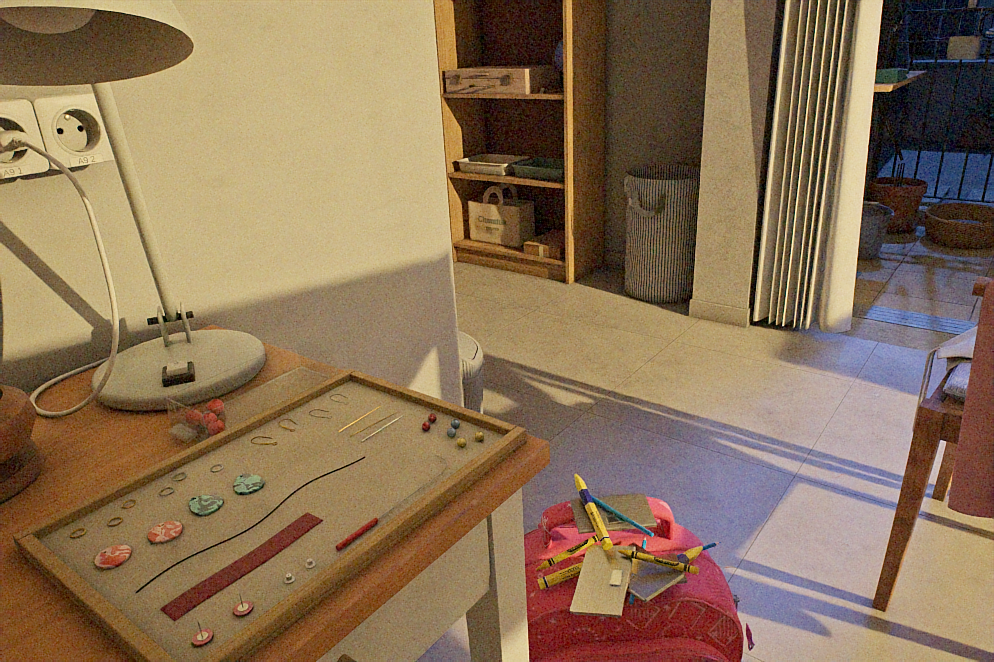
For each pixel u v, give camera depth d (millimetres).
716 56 2350
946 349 1283
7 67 406
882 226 3192
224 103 820
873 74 2150
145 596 423
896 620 1322
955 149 5734
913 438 1204
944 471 1606
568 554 836
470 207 3435
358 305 1053
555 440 1958
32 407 557
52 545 471
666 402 2124
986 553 1473
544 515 900
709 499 1684
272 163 887
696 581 836
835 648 1270
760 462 1815
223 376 675
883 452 1830
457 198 3443
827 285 2407
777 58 2300
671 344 2505
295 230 936
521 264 3290
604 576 798
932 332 2496
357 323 1059
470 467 521
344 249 1009
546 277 3227
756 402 2099
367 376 669
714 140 2450
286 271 937
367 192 1022
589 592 785
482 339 2623
